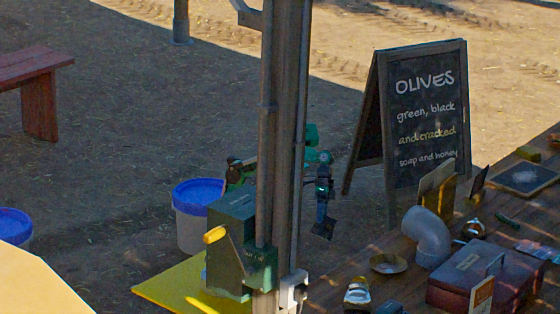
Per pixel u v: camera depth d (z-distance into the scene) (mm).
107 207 6041
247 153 6691
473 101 7548
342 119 7185
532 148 4600
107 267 5531
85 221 5902
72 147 6637
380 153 6259
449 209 4103
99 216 5955
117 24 8437
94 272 5485
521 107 7508
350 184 6285
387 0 9261
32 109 6682
